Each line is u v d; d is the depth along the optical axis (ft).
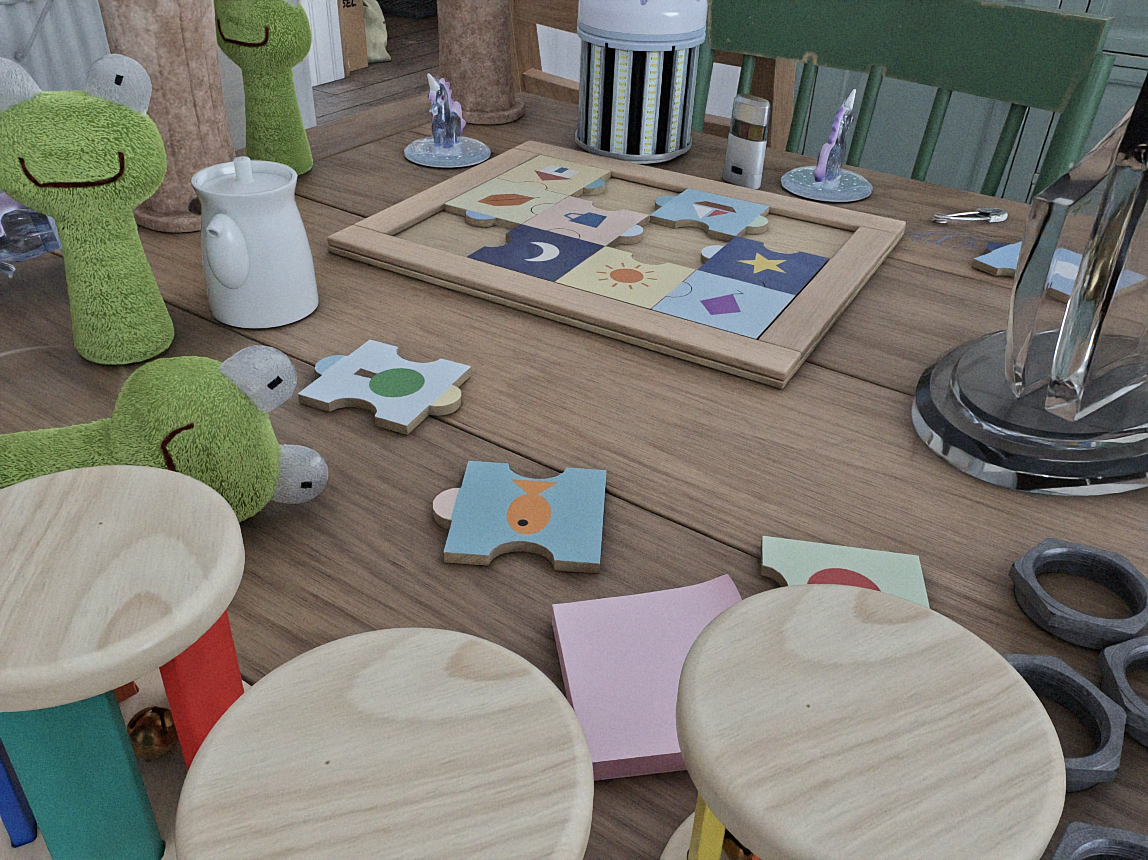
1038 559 1.377
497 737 0.734
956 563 1.433
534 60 4.433
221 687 0.971
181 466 1.303
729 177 2.718
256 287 1.894
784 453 1.651
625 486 1.559
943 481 1.600
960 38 2.895
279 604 1.315
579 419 1.716
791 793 0.707
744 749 0.737
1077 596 1.384
